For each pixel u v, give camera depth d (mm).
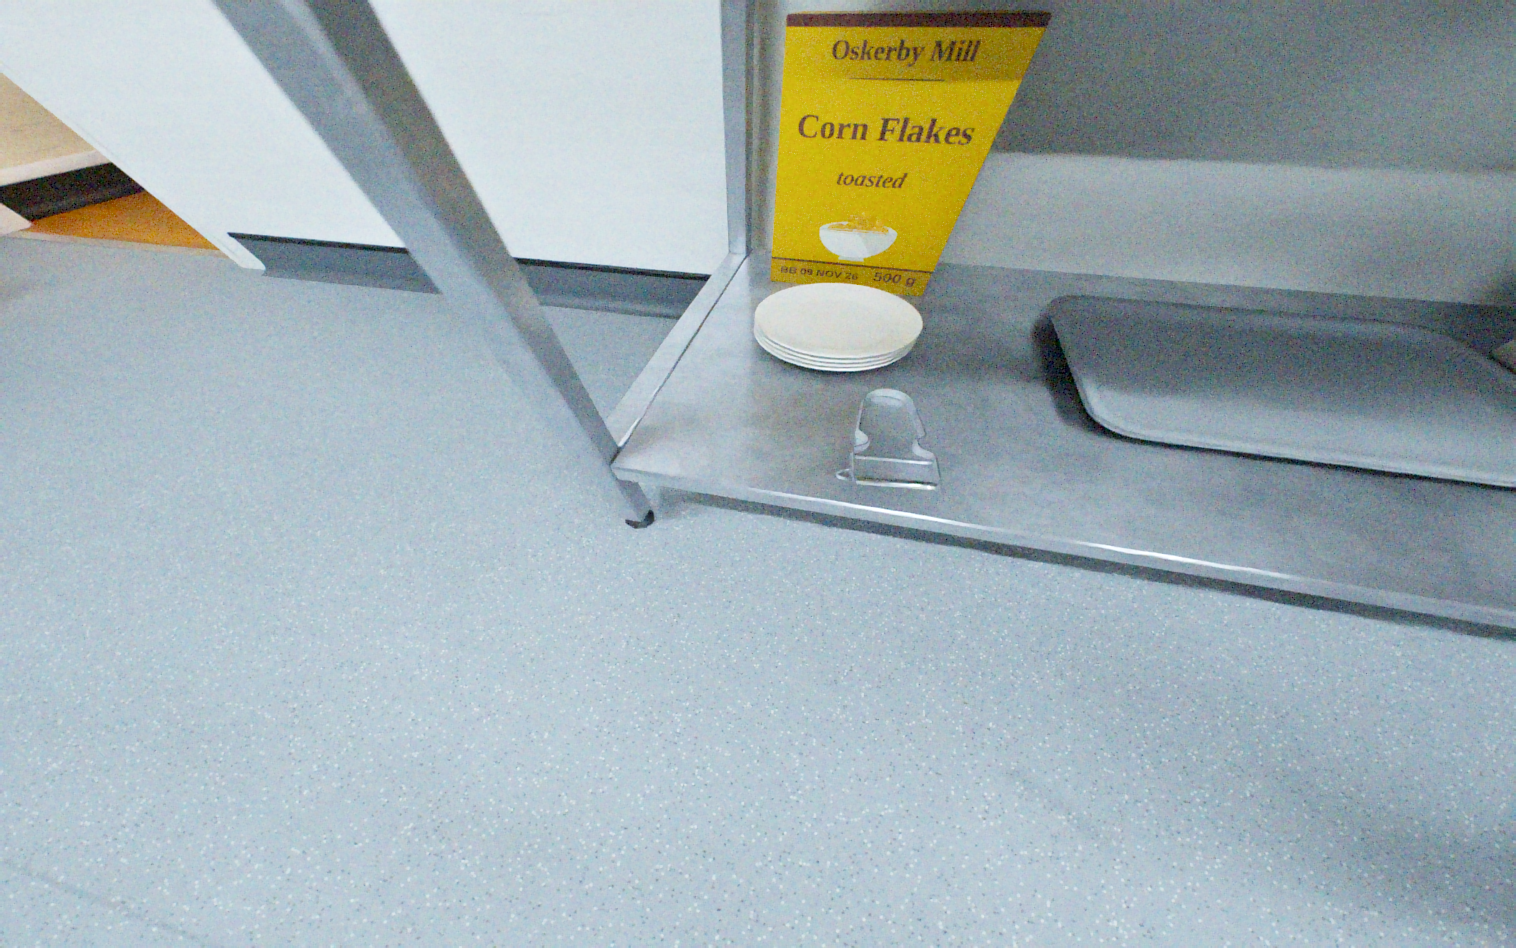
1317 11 402
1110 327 519
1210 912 319
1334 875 331
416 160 161
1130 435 382
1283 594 483
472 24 542
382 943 312
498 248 208
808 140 455
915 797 365
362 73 138
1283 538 330
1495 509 346
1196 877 331
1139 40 440
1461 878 329
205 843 350
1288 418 408
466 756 388
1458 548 323
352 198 823
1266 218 554
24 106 1285
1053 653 443
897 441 404
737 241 676
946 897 325
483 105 625
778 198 517
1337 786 368
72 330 889
